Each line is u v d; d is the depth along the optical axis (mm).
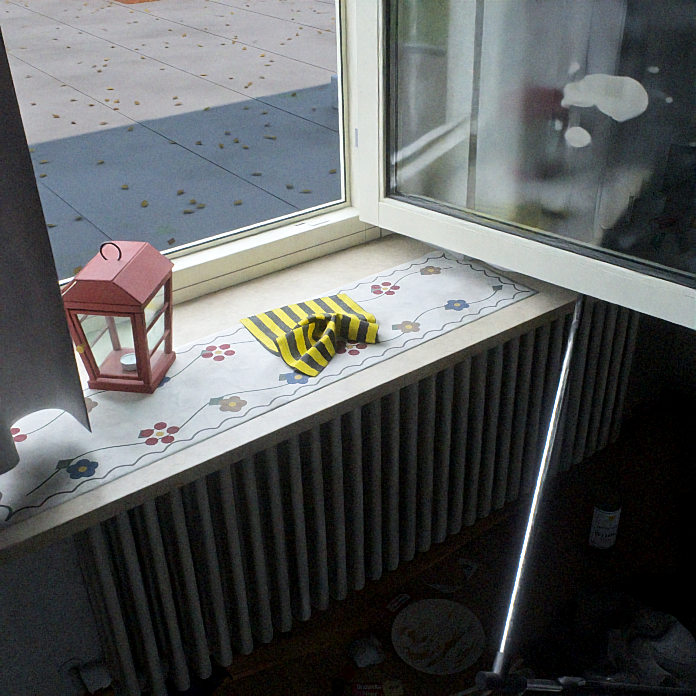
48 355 1364
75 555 1639
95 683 1814
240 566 1669
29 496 1291
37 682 1716
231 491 1570
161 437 1409
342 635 2020
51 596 1646
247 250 1864
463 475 2001
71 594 1674
